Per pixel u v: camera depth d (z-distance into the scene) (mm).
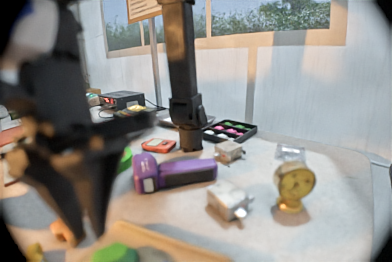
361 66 442
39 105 121
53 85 129
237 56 662
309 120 570
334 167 386
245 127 616
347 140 514
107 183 165
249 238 239
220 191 286
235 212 263
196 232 252
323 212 271
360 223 241
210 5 665
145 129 136
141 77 1057
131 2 798
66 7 143
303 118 581
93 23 1258
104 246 216
